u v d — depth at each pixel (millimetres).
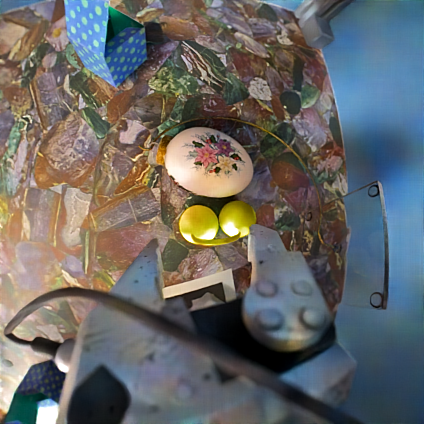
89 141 115
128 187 129
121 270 136
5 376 105
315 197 182
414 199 116
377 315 165
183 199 143
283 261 54
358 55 121
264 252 60
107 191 125
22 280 110
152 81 120
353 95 148
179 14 112
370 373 162
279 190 166
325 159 179
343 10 106
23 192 103
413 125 100
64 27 86
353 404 182
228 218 130
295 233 180
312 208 183
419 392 91
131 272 67
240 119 145
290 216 175
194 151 95
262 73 144
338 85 161
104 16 53
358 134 161
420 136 97
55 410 129
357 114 153
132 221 134
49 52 88
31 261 111
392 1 65
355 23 104
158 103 125
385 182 144
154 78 120
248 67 139
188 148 95
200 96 133
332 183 188
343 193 196
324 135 175
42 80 92
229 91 138
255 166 156
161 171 134
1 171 93
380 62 104
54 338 124
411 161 111
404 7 61
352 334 205
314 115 167
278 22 138
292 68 152
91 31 61
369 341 173
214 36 125
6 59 75
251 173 111
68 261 122
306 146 169
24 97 89
